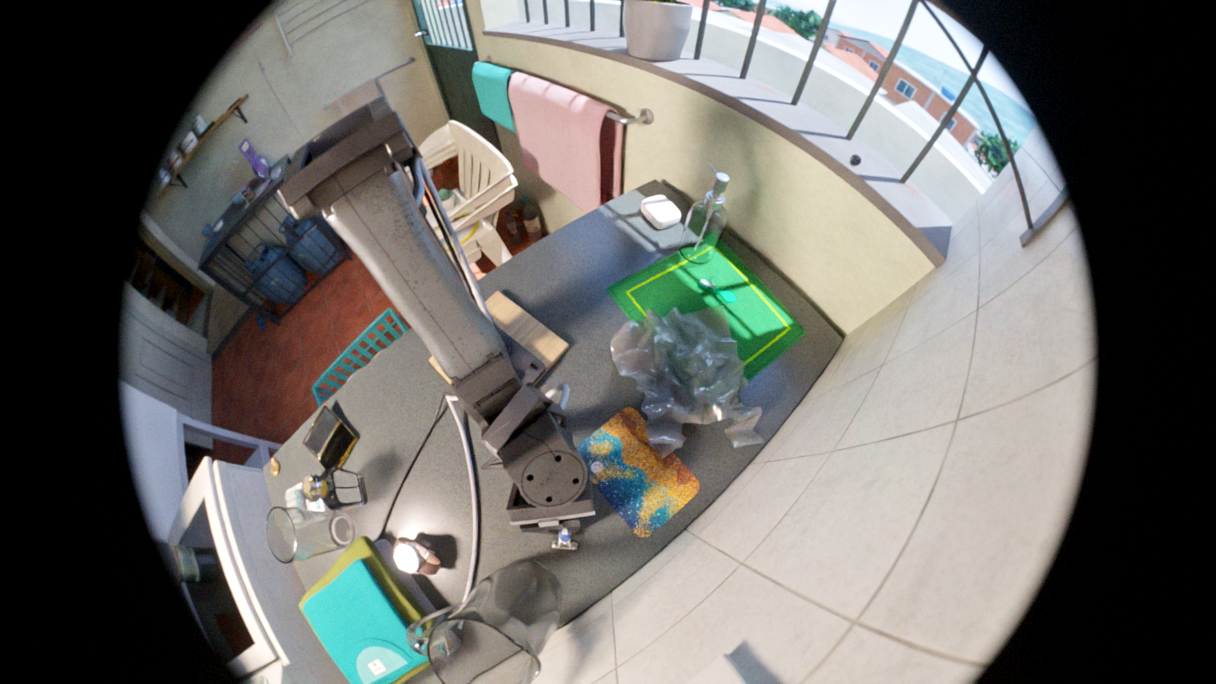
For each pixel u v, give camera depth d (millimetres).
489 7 655
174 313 1477
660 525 417
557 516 321
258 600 245
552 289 569
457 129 977
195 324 1551
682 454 459
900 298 394
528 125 847
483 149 905
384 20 889
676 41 433
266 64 543
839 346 533
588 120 642
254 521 365
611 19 1692
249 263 1220
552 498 247
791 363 517
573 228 629
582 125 665
